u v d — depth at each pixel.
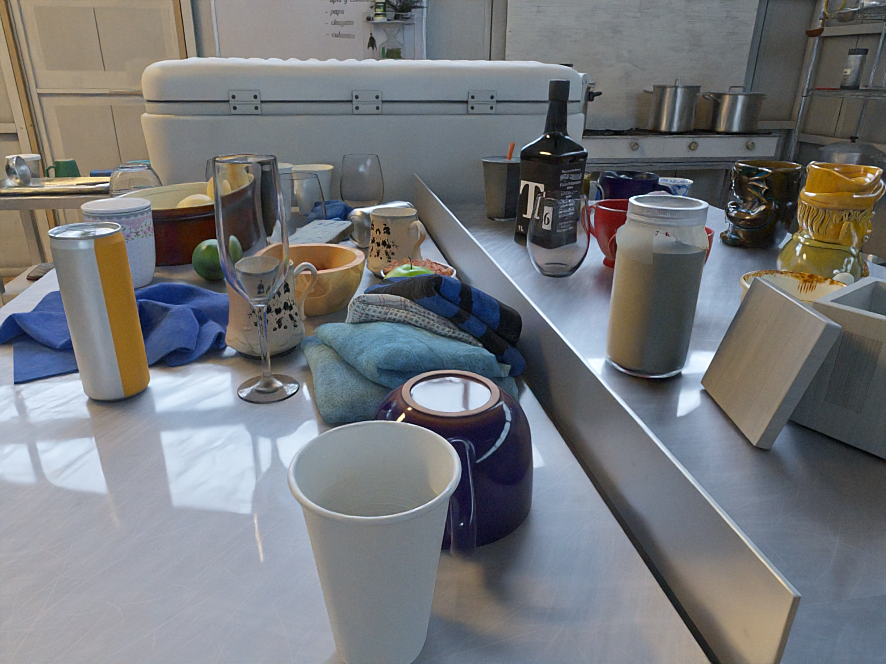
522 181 1.059
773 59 4.104
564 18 3.733
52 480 0.467
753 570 0.307
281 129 1.341
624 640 0.341
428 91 1.372
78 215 3.778
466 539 0.354
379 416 0.421
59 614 0.353
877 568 0.393
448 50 3.751
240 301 0.636
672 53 3.918
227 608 0.359
